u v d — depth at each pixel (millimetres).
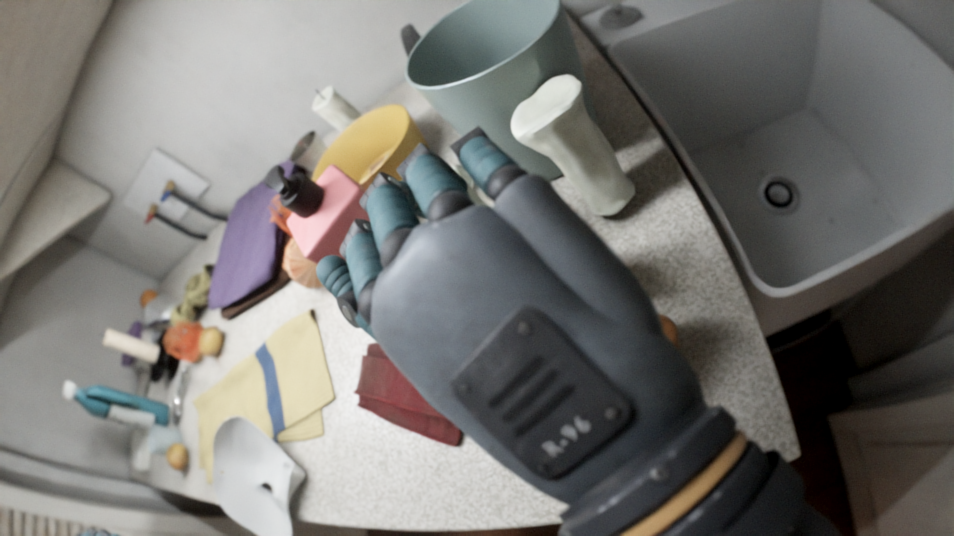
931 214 177
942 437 231
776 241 516
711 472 63
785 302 265
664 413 81
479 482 273
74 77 374
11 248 379
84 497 493
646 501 64
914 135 289
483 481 272
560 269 98
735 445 68
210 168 686
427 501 285
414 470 305
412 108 555
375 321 116
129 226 765
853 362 694
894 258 266
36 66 211
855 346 677
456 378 98
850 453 547
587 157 256
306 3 454
